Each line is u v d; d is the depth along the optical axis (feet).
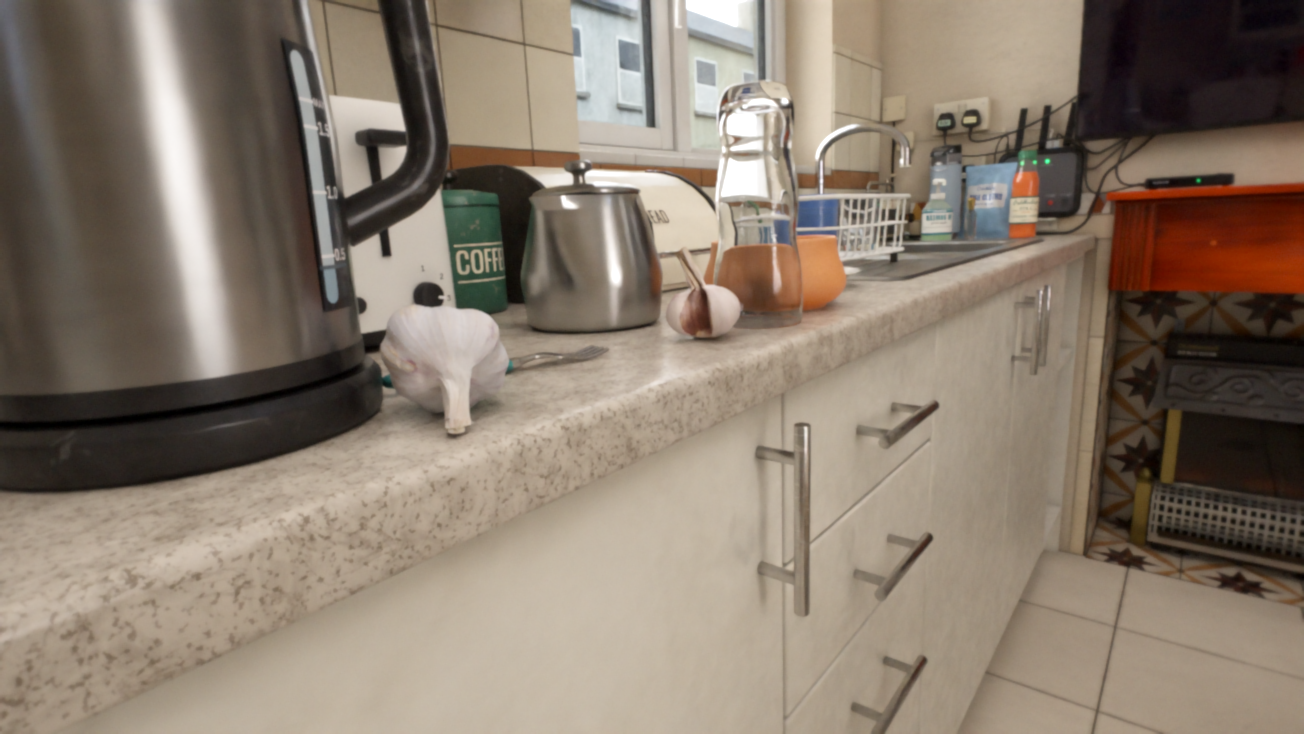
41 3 0.742
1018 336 4.069
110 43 0.770
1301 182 4.755
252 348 0.903
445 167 1.236
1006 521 4.347
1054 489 6.484
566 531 1.169
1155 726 4.363
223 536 0.691
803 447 1.577
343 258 1.053
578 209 1.787
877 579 2.228
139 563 0.639
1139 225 5.616
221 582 0.680
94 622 0.602
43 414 0.824
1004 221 6.025
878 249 3.930
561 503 1.152
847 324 1.862
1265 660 4.929
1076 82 5.827
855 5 6.234
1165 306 6.559
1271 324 6.104
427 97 1.187
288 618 0.736
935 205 6.115
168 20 0.801
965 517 3.458
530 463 0.991
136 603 0.625
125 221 0.800
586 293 1.798
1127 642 5.202
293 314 0.947
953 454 3.149
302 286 0.959
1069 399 6.258
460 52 3.034
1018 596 5.010
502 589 1.068
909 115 6.724
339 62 2.623
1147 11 5.185
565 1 3.480
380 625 0.906
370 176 1.659
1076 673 4.888
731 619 1.654
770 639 1.833
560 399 1.163
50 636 0.579
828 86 6.028
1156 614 5.533
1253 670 4.832
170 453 0.843
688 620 1.502
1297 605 5.548
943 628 3.324
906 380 2.515
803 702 2.059
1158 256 5.618
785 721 1.982
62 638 0.586
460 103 3.059
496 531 1.047
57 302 0.797
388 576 0.828
